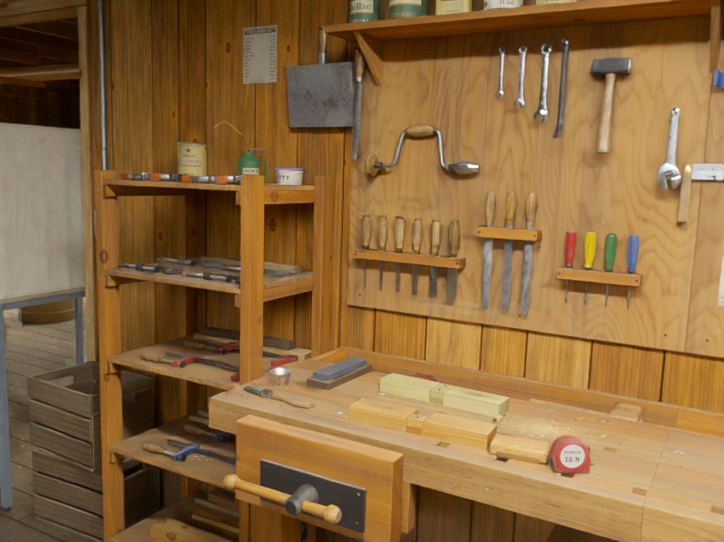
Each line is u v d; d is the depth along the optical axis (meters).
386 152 2.176
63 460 2.656
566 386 1.938
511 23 1.840
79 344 4.030
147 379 2.728
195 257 2.637
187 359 2.244
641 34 1.769
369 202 2.227
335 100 2.210
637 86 1.787
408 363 2.173
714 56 1.658
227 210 2.556
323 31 2.215
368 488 1.432
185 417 2.650
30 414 2.732
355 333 2.331
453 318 2.123
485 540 2.172
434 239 2.080
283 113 2.380
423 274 2.158
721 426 1.738
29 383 2.712
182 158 2.423
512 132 1.966
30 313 6.181
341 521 1.465
